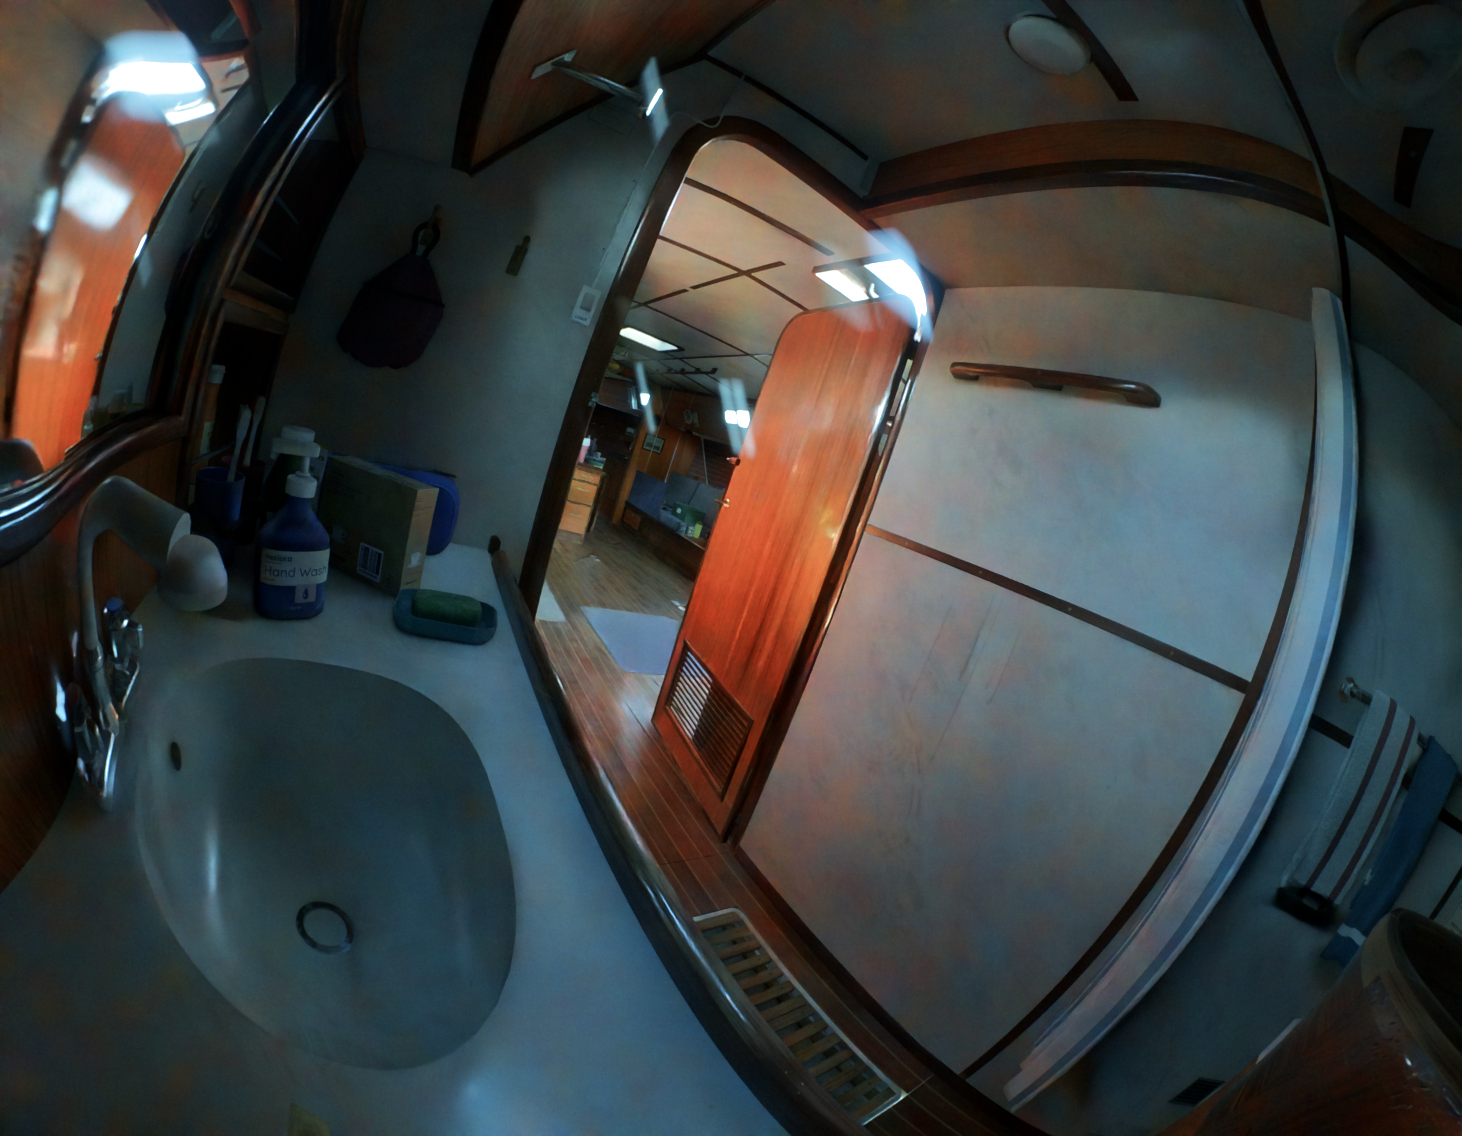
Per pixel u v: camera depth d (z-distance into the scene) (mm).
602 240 731
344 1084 54
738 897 1262
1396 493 334
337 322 545
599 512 6889
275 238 423
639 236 757
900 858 1014
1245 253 481
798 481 1526
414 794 367
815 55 629
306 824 293
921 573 1131
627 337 4213
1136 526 773
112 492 86
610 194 707
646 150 705
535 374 752
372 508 481
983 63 522
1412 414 253
